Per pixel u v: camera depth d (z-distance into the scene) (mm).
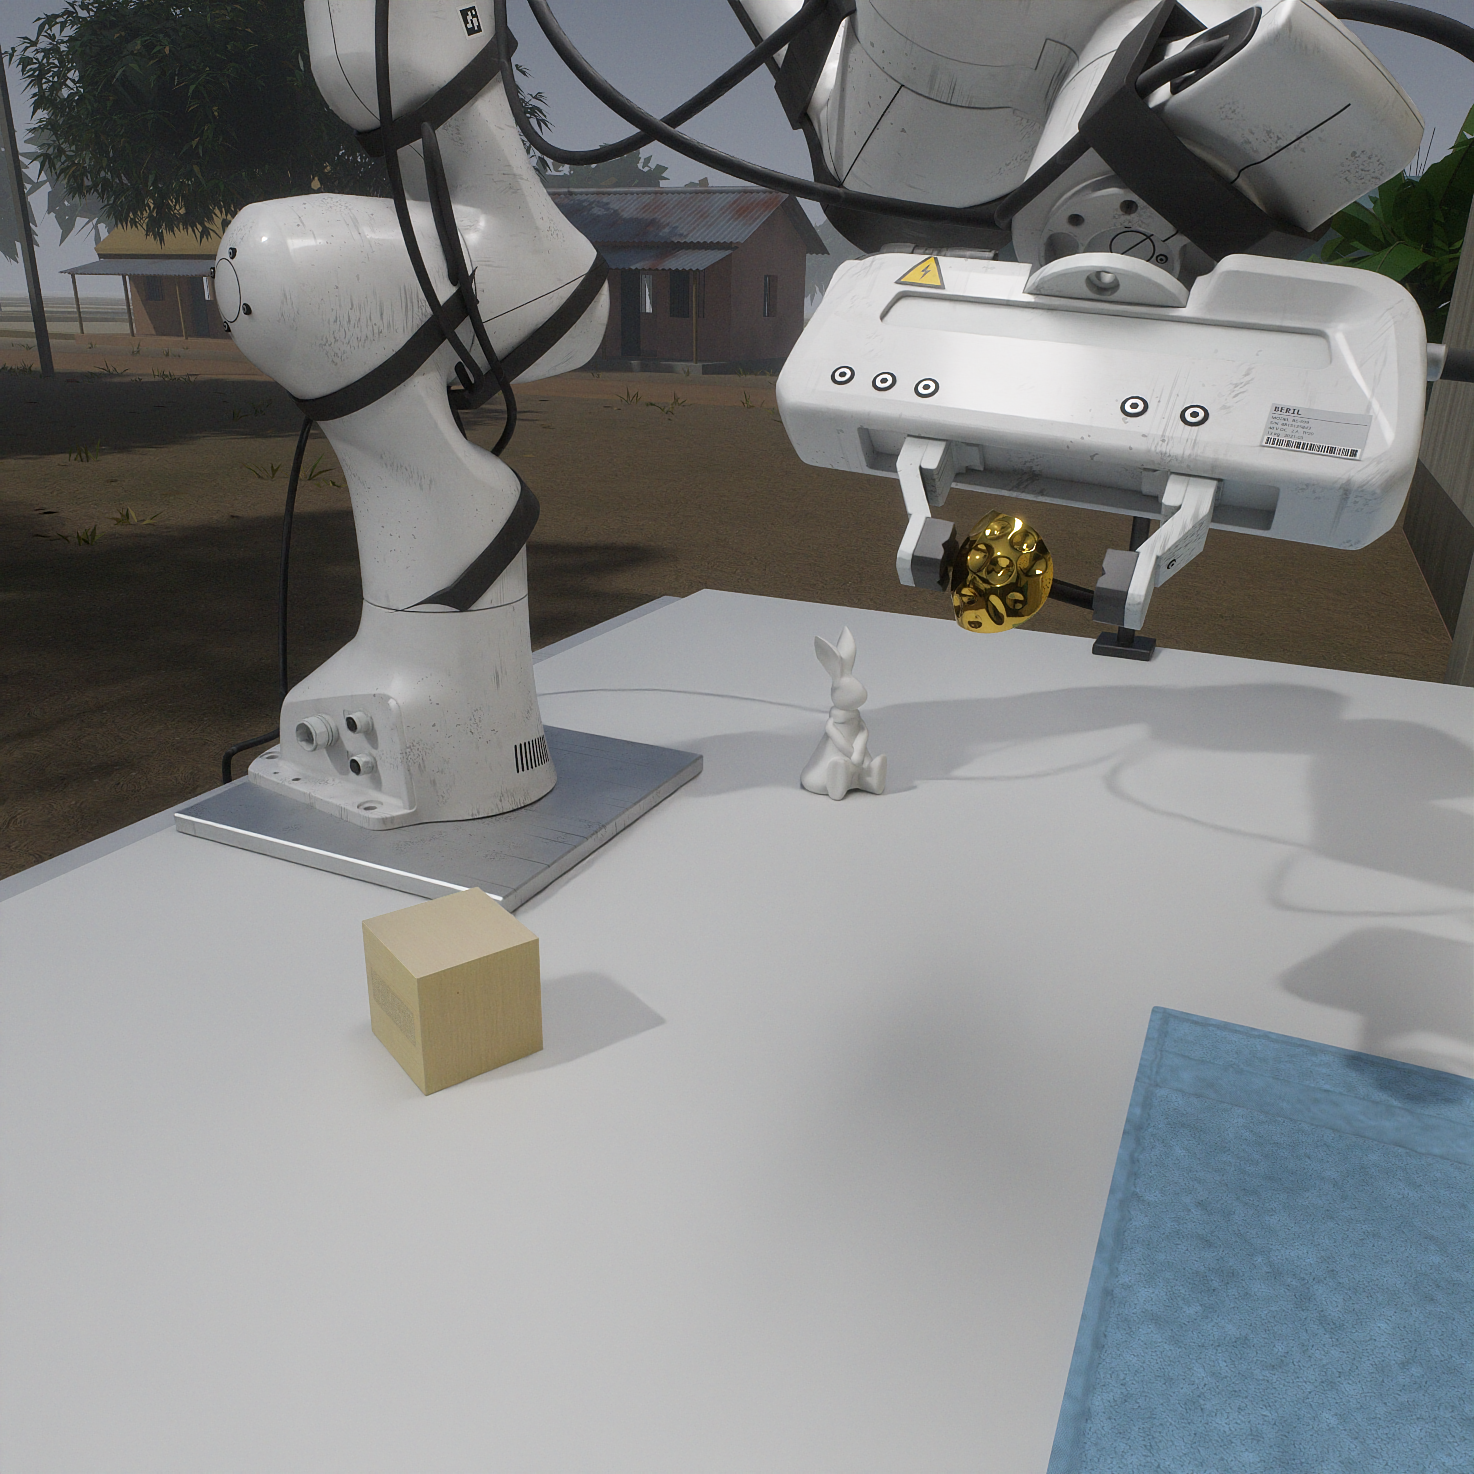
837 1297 439
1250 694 1155
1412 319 346
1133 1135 526
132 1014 598
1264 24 339
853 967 659
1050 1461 376
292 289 645
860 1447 381
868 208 447
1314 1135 530
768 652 1252
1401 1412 396
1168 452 355
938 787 910
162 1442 377
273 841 762
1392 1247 467
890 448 414
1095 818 862
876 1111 541
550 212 747
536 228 732
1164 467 358
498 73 707
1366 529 350
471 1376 403
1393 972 668
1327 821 867
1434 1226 478
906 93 454
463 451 735
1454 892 764
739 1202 484
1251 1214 482
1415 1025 618
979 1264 456
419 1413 389
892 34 438
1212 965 670
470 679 781
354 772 794
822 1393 400
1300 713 1104
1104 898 744
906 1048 588
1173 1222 477
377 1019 579
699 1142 518
